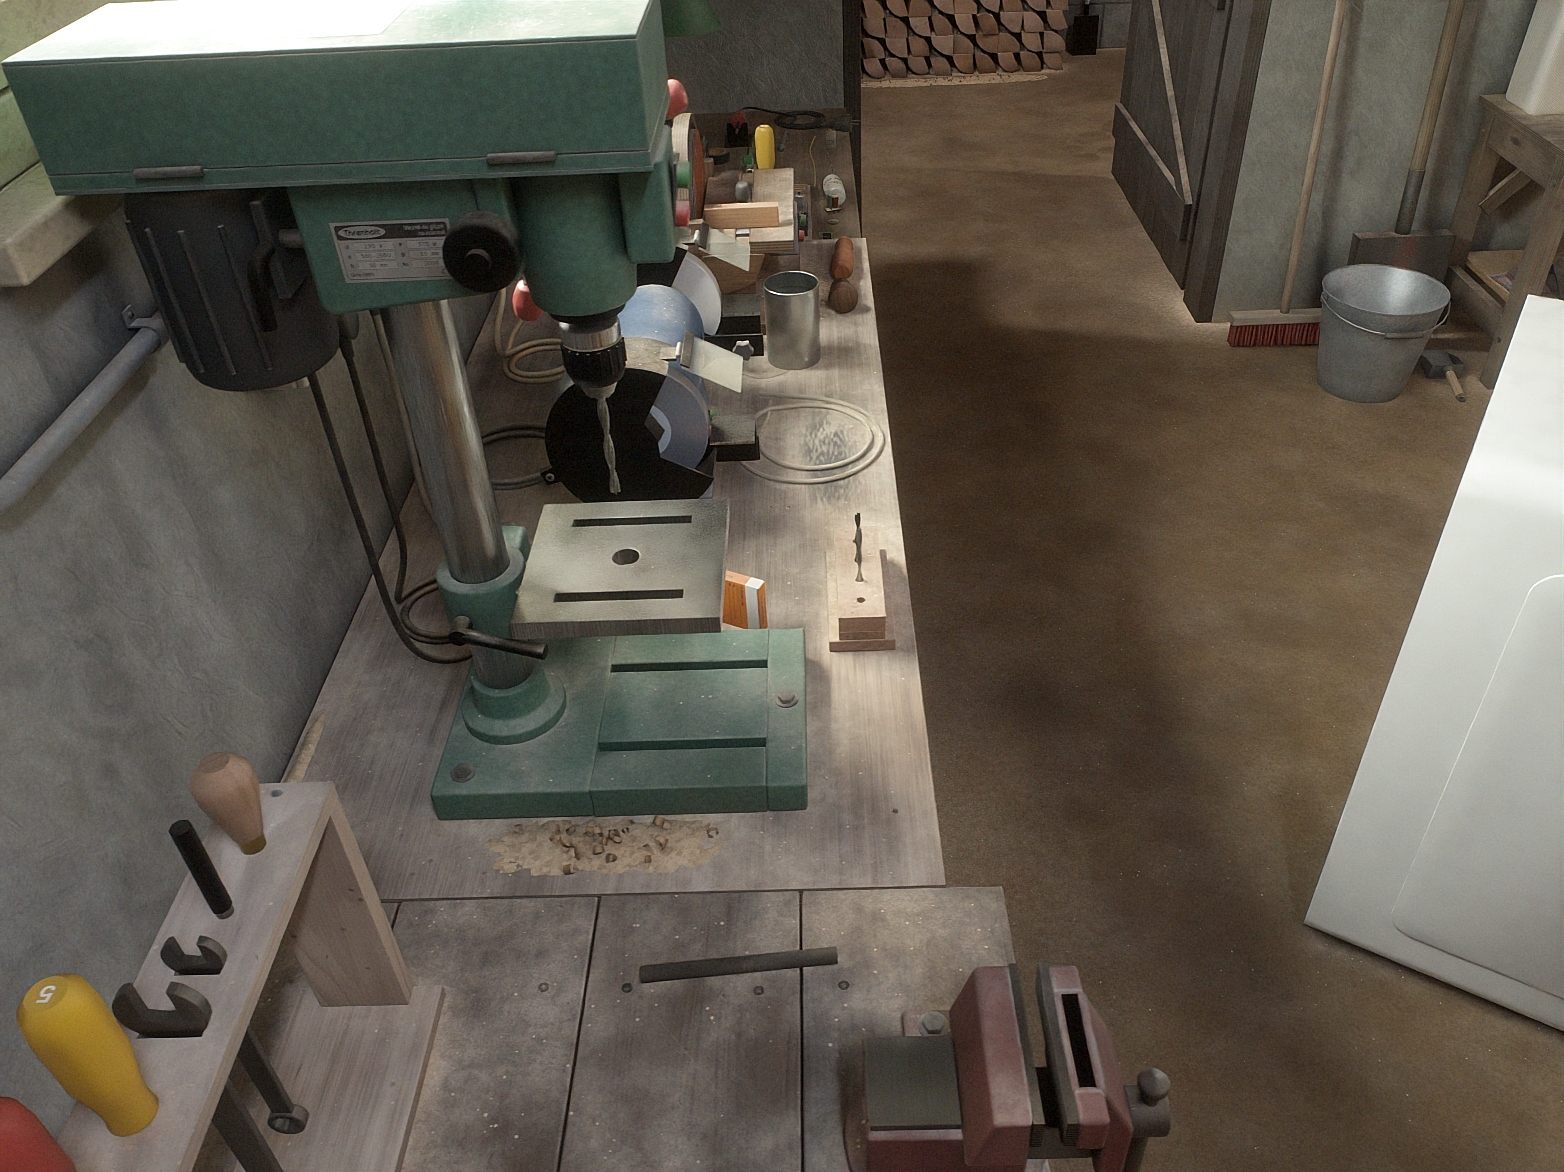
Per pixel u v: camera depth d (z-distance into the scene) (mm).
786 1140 768
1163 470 2925
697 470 1320
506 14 718
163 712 891
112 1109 539
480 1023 842
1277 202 3301
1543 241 2910
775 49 3059
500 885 972
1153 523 2756
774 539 1328
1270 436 3025
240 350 808
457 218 753
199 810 938
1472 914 1668
